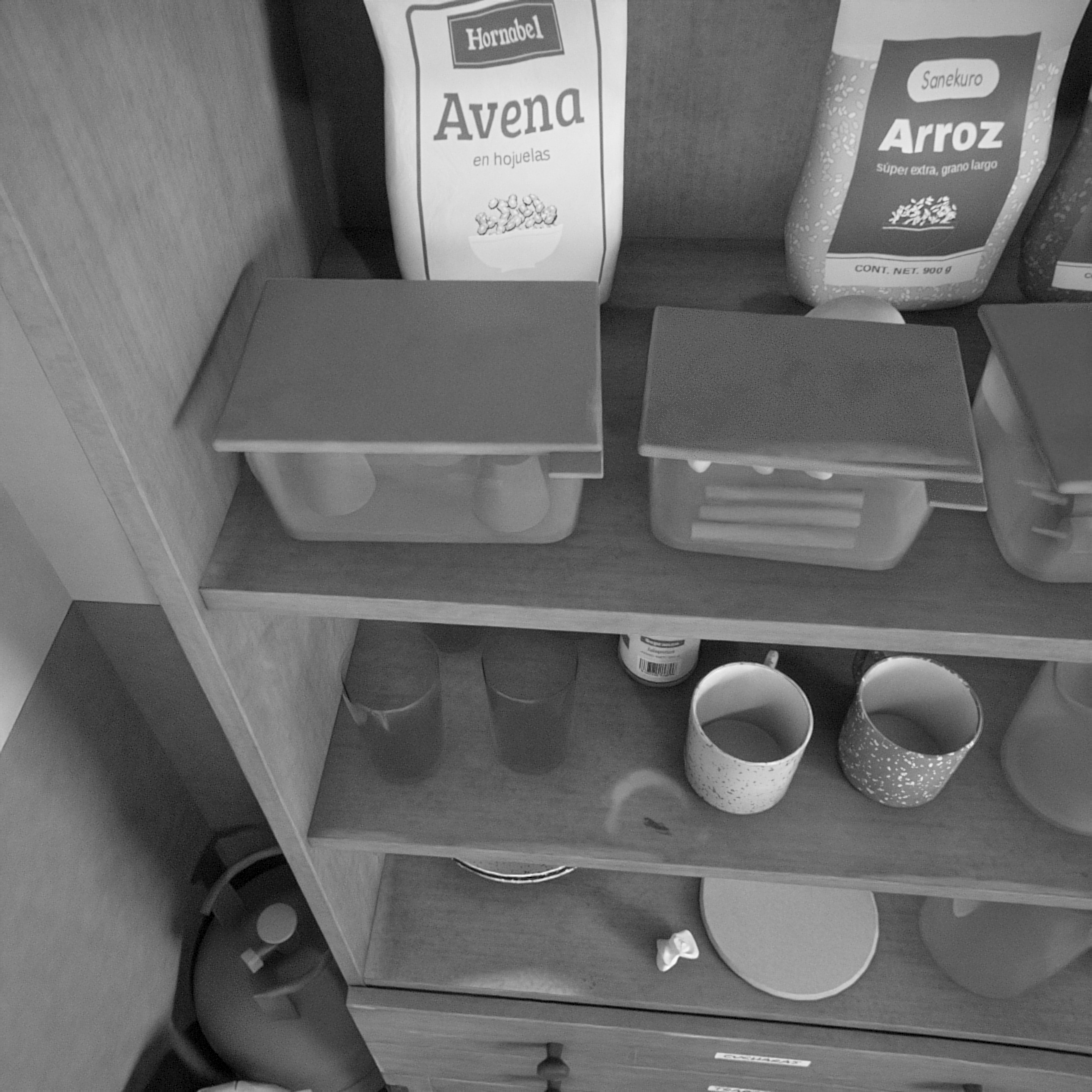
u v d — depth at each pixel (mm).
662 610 488
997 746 764
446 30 506
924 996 928
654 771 755
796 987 926
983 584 495
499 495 503
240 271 539
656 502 535
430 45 510
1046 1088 944
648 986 938
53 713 1085
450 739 776
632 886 998
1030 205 657
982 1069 923
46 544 1042
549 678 810
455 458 548
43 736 1068
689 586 498
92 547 1040
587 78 532
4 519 980
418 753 769
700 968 947
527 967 951
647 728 779
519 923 977
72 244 371
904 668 732
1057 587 493
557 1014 942
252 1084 1283
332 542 521
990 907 980
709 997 931
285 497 542
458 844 722
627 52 604
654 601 492
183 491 479
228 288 523
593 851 716
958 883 697
